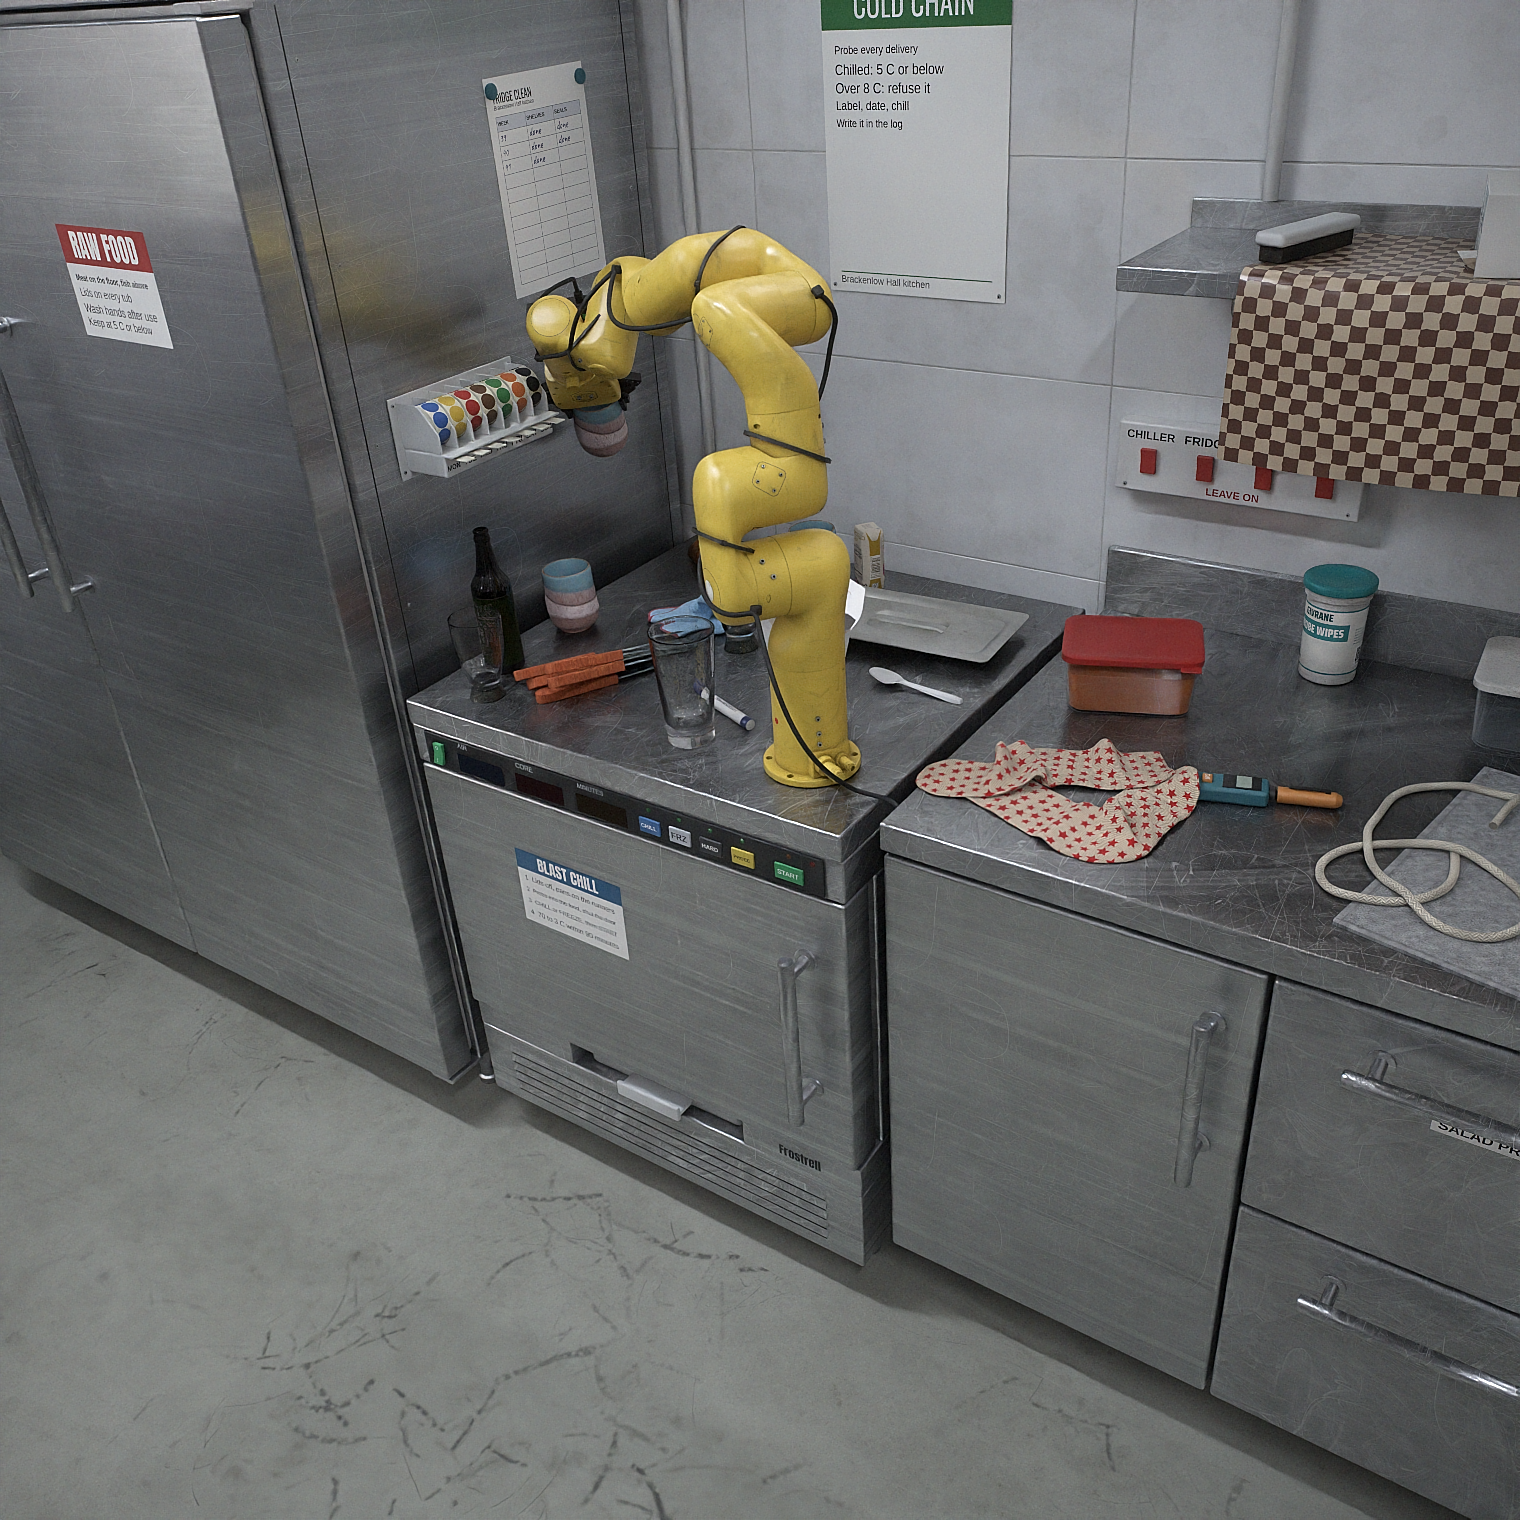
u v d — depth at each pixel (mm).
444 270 1969
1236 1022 1523
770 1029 1915
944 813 1694
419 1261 2255
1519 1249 1448
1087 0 1798
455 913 2244
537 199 2081
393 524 2005
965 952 1707
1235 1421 1928
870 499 2339
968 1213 1930
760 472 1581
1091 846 1609
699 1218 2294
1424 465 1555
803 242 2190
